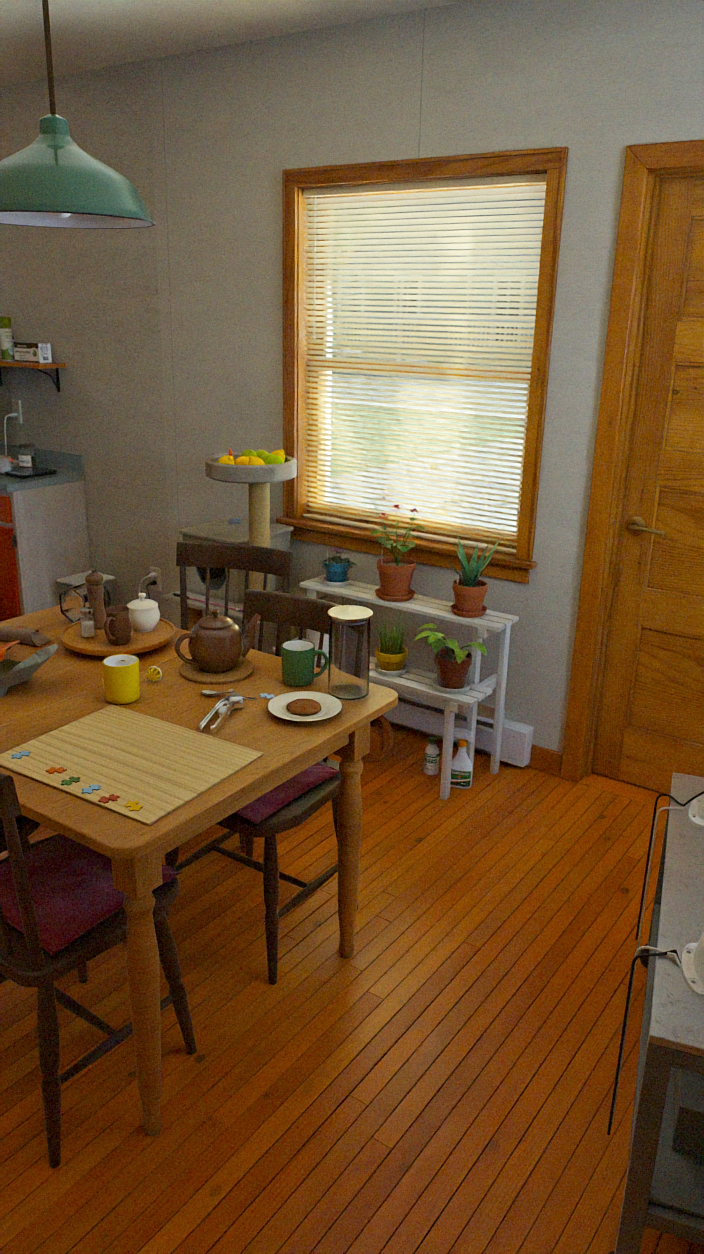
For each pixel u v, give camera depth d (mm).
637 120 2767
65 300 4385
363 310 3519
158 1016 1846
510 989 2378
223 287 3823
